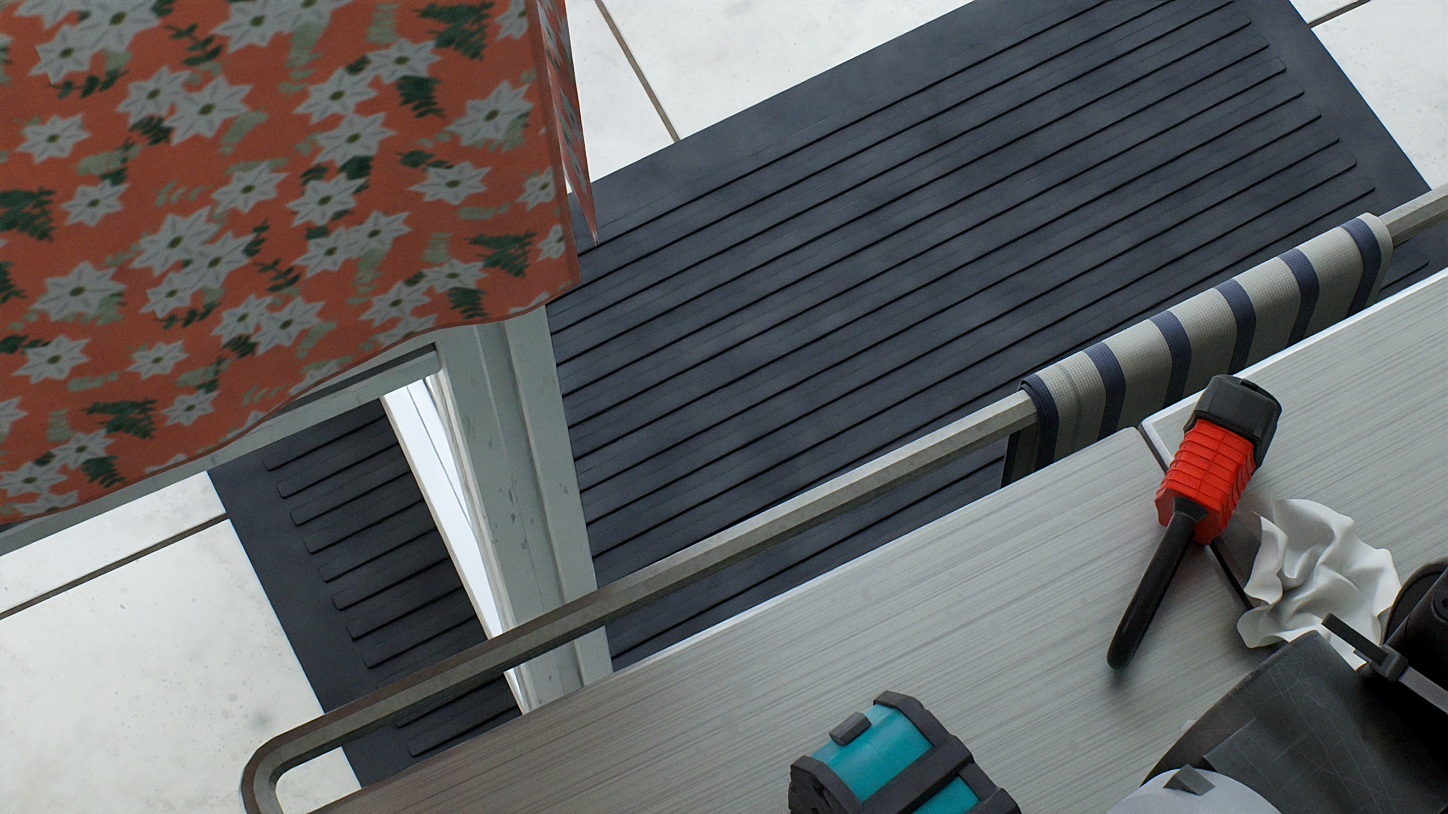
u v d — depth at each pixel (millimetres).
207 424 954
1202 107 2007
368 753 1788
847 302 1940
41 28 734
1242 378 942
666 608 1830
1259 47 2031
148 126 798
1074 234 1958
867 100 2020
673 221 1978
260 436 1038
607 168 2009
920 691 890
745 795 875
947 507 1856
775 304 1942
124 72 771
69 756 1796
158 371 909
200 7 766
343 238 909
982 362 1913
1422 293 956
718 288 1950
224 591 1853
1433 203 1028
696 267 1959
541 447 1158
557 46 912
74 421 913
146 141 803
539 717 891
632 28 2070
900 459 984
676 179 1996
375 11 805
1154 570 867
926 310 1932
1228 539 912
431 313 982
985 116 2009
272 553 1862
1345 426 931
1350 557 905
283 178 860
